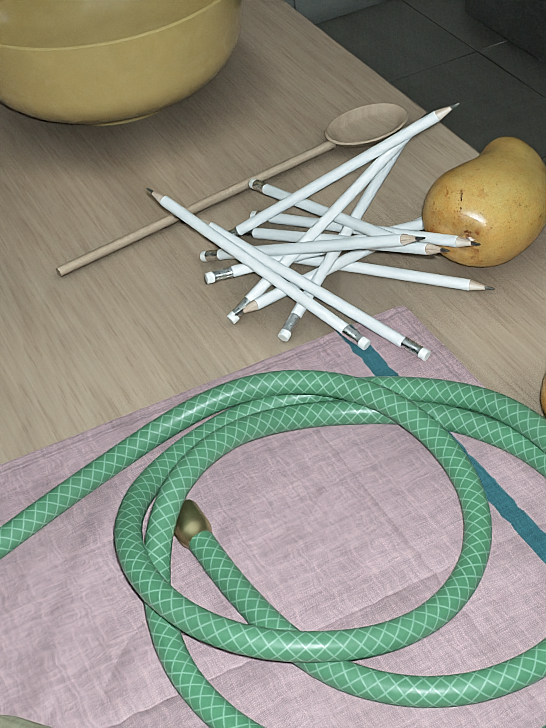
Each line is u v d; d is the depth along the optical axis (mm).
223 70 1098
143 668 637
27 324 860
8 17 1105
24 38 1114
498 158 837
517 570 657
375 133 986
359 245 789
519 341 792
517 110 2740
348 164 856
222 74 1093
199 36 970
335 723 601
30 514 705
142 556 647
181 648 625
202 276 879
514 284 835
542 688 603
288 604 657
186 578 677
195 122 1037
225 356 812
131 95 974
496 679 593
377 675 601
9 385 814
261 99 1054
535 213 825
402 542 679
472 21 3067
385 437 740
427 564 666
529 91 2793
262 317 838
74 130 1049
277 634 604
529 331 798
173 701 620
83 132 1045
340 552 679
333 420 740
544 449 689
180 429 748
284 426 732
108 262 903
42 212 961
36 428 780
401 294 840
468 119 2734
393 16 3132
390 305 833
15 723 618
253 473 730
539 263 849
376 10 3166
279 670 626
